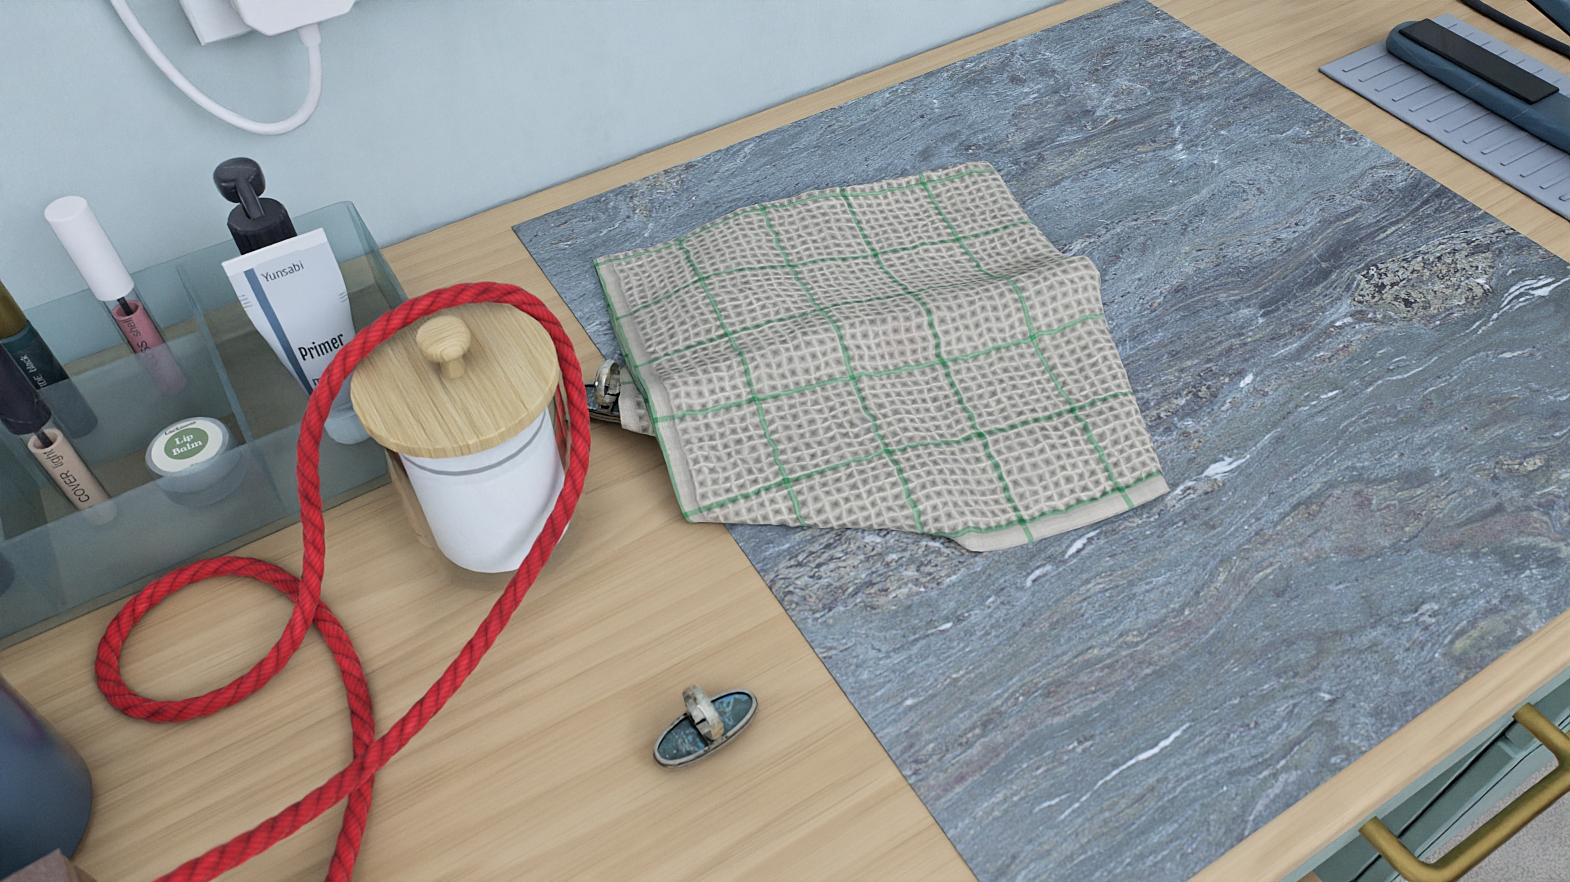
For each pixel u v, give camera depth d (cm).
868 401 50.2
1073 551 46.9
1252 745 41.3
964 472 48.3
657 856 39.2
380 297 57.5
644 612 45.4
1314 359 53.6
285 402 53.0
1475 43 70.3
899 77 69.4
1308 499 48.4
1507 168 62.3
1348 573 46.0
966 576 46.2
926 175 60.8
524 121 61.4
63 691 43.6
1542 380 52.5
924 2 70.8
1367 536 47.1
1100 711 42.3
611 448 50.9
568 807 40.3
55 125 49.4
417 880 38.8
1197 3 74.4
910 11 70.7
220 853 32.9
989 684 43.0
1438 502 48.2
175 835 39.9
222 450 47.8
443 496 42.7
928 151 64.5
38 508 49.3
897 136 65.4
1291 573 46.0
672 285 55.7
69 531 48.4
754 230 57.7
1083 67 69.7
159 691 43.5
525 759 41.5
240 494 49.6
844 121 66.4
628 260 58.1
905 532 47.6
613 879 38.7
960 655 43.9
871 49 71.0
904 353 52.0
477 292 42.5
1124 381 51.5
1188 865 38.6
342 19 52.8
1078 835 39.3
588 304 56.8
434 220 62.5
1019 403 50.8
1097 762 41.0
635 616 45.3
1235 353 53.9
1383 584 45.6
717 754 41.5
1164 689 42.8
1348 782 40.5
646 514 48.5
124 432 52.0
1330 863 101.3
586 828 39.8
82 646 44.8
